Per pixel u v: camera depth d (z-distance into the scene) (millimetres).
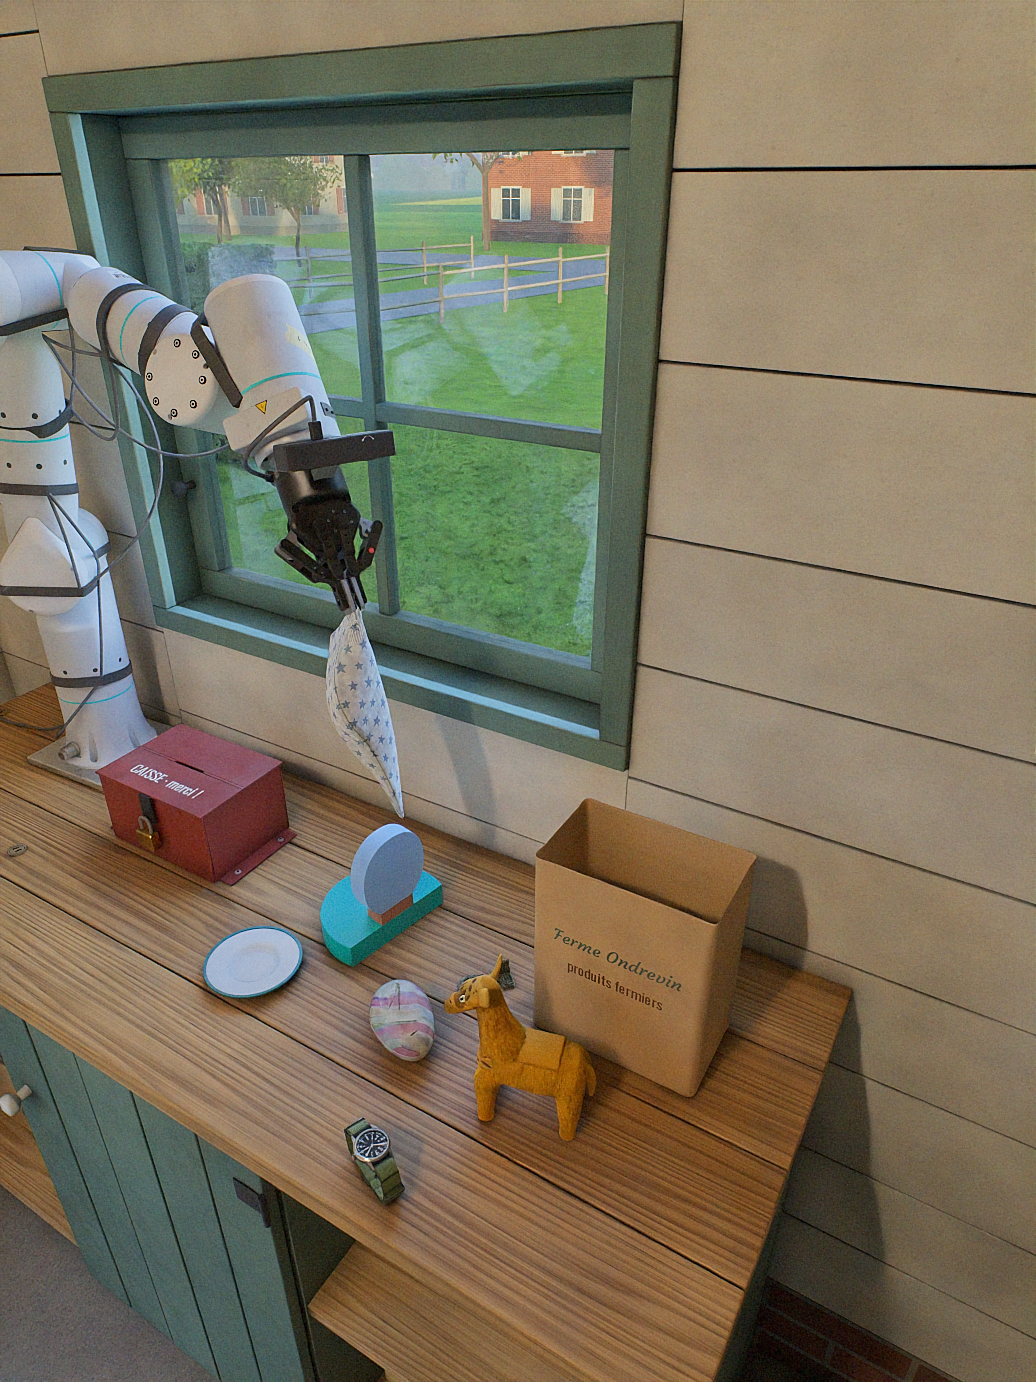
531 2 875
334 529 1013
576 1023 1072
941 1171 1223
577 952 1018
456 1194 929
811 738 1052
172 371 1017
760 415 927
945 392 833
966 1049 1121
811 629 996
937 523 884
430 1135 987
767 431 930
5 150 1320
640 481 1013
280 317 985
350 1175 947
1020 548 856
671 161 869
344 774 1526
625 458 1010
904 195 786
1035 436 812
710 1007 981
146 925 1267
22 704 1808
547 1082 956
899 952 1111
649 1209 915
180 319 1146
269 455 1001
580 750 1222
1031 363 790
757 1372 1578
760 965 1201
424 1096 1029
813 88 788
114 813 1407
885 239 807
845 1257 1392
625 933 967
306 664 1438
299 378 983
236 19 1043
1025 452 821
